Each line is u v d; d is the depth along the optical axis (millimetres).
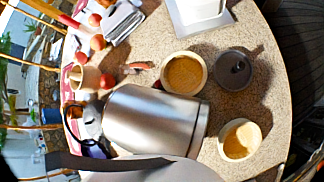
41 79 1659
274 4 828
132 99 208
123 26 380
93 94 439
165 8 399
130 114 186
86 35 544
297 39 803
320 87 493
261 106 243
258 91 254
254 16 287
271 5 863
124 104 201
